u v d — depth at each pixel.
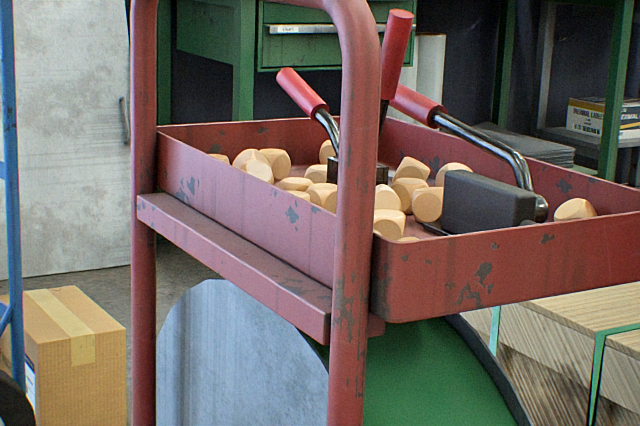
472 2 4.066
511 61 4.127
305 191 0.983
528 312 1.485
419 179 1.017
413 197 0.966
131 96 1.038
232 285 0.977
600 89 4.514
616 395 1.351
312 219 0.798
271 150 1.126
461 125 0.952
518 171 0.886
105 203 3.264
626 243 0.815
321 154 1.152
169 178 1.043
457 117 4.163
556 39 4.324
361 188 0.700
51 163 3.191
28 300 2.234
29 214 3.147
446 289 0.734
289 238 0.833
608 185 0.916
